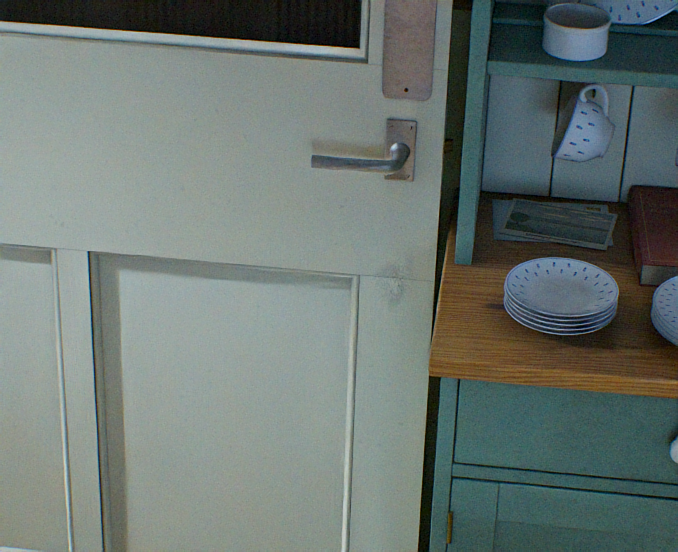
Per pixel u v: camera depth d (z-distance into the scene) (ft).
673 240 7.964
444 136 7.990
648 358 7.360
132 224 8.385
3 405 9.061
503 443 7.610
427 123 7.938
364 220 8.222
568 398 7.455
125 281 8.599
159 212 8.334
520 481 7.706
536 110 8.288
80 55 7.979
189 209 8.307
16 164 8.300
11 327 8.815
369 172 8.095
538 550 7.906
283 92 7.948
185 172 8.211
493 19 7.823
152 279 8.575
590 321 7.391
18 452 9.201
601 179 8.424
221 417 8.932
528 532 7.863
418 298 8.396
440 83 7.834
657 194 8.324
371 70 7.843
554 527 7.832
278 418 8.892
